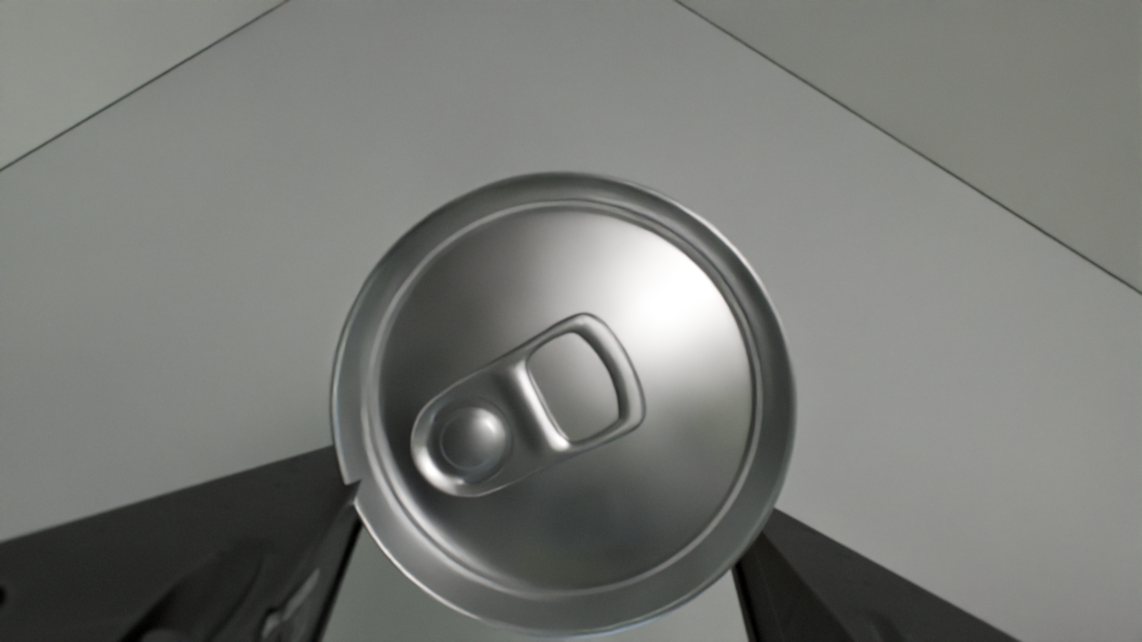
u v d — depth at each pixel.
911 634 0.073
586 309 0.089
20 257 0.391
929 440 0.346
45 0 0.377
